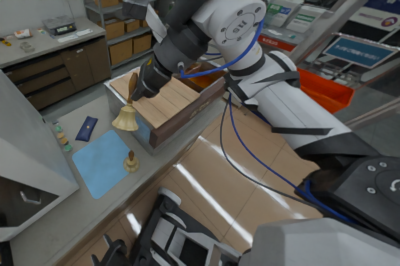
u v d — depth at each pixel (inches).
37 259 19.31
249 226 45.30
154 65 11.76
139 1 9.46
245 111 74.46
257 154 59.97
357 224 8.62
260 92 14.08
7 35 64.88
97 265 15.86
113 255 15.09
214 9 8.11
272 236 9.67
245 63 12.60
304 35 51.72
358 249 6.92
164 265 24.13
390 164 8.25
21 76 58.07
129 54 97.59
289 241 8.39
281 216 46.81
